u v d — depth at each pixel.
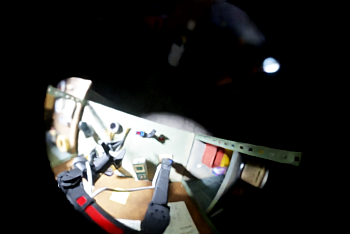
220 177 0.583
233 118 2.095
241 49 0.931
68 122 0.165
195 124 1.488
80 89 0.210
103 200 0.110
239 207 0.164
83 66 0.596
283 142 0.737
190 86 1.497
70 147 0.165
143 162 0.336
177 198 0.281
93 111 0.287
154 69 1.230
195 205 0.235
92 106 0.283
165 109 1.283
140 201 0.201
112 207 0.106
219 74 1.629
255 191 0.238
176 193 0.321
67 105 0.161
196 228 0.098
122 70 1.002
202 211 0.180
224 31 1.451
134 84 1.097
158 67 1.260
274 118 1.206
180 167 0.474
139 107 1.127
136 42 1.063
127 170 0.348
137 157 0.380
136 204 0.176
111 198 0.143
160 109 1.251
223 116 1.860
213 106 1.717
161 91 1.269
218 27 1.450
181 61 1.464
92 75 0.747
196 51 1.704
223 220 0.116
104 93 0.890
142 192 0.263
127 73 1.043
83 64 0.585
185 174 0.485
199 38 1.916
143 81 1.155
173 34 0.950
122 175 0.337
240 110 2.393
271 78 1.168
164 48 1.322
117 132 0.347
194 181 0.500
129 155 0.364
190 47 1.634
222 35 1.651
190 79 1.512
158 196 0.132
